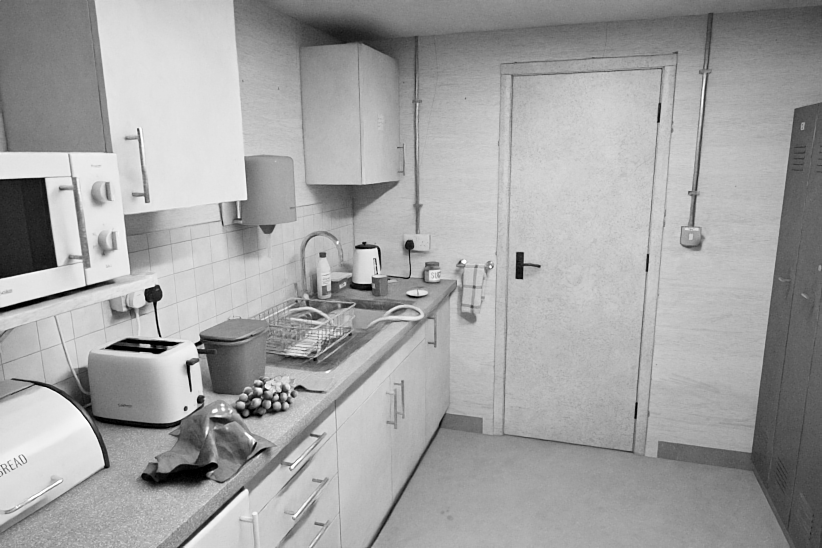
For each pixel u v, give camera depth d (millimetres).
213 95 1568
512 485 2787
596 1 2326
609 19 2637
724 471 2892
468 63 2914
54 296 1087
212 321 2097
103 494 1170
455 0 2289
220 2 1575
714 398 2879
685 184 2723
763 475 2655
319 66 2585
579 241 2939
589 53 2735
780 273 2576
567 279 2996
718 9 2476
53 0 1219
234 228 2195
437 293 2856
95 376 1464
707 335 2829
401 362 2426
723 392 2860
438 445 3179
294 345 2032
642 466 2945
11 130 1328
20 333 1392
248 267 2298
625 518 2526
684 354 2880
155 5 1349
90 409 1569
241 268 2253
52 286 1039
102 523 1077
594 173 2850
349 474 1941
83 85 1240
